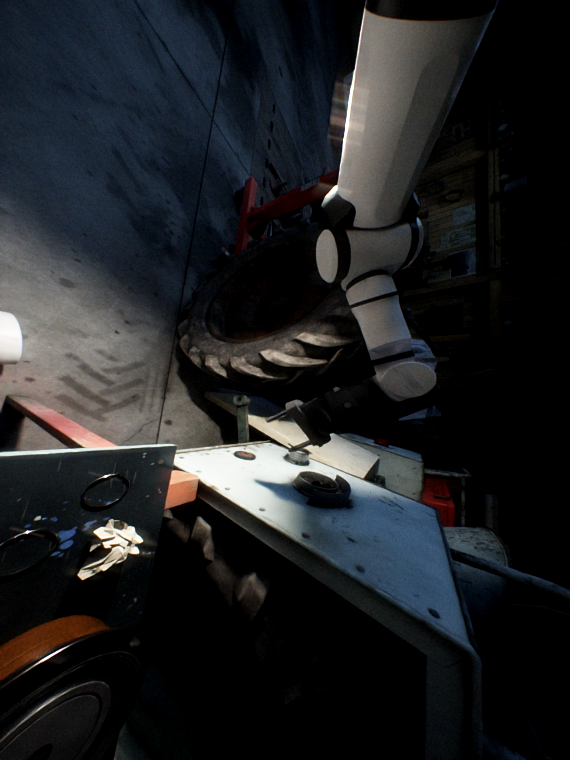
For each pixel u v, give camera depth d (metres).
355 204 0.260
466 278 3.615
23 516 0.222
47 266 0.801
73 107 0.850
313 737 0.302
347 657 0.377
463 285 3.501
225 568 0.406
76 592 0.259
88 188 0.895
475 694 0.221
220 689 0.478
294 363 0.800
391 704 0.360
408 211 0.281
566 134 3.304
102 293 0.944
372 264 0.313
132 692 0.215
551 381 2.935
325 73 3.023
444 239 3.860
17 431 0.751
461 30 0.150
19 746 0.160
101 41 0.918
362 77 0.181
